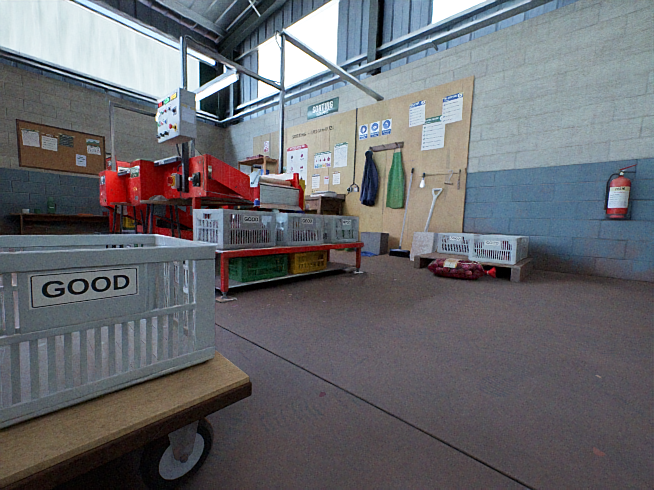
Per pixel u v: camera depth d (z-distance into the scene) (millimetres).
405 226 4451
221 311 1531
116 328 735
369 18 4667
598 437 707
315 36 5683
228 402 530
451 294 2073
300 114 5879
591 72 3058
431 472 587
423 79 4205
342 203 5236
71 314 444
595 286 2555
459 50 3875
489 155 3692
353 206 5079
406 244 4453
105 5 5800
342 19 5248
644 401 865
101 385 477
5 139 4939
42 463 363
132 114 6238
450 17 3953
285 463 595
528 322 1525
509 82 3523
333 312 1573
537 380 953
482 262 2814
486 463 616
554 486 569
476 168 3792
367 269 3037
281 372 942
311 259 2385
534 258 3427
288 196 2543
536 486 567
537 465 616
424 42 3950
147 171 2708
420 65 4227
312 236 2379
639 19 2835
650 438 714
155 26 6548
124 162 4493
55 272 428
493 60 3625
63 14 5386
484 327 1425
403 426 714
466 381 928
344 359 1044
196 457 554
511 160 3537
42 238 692
